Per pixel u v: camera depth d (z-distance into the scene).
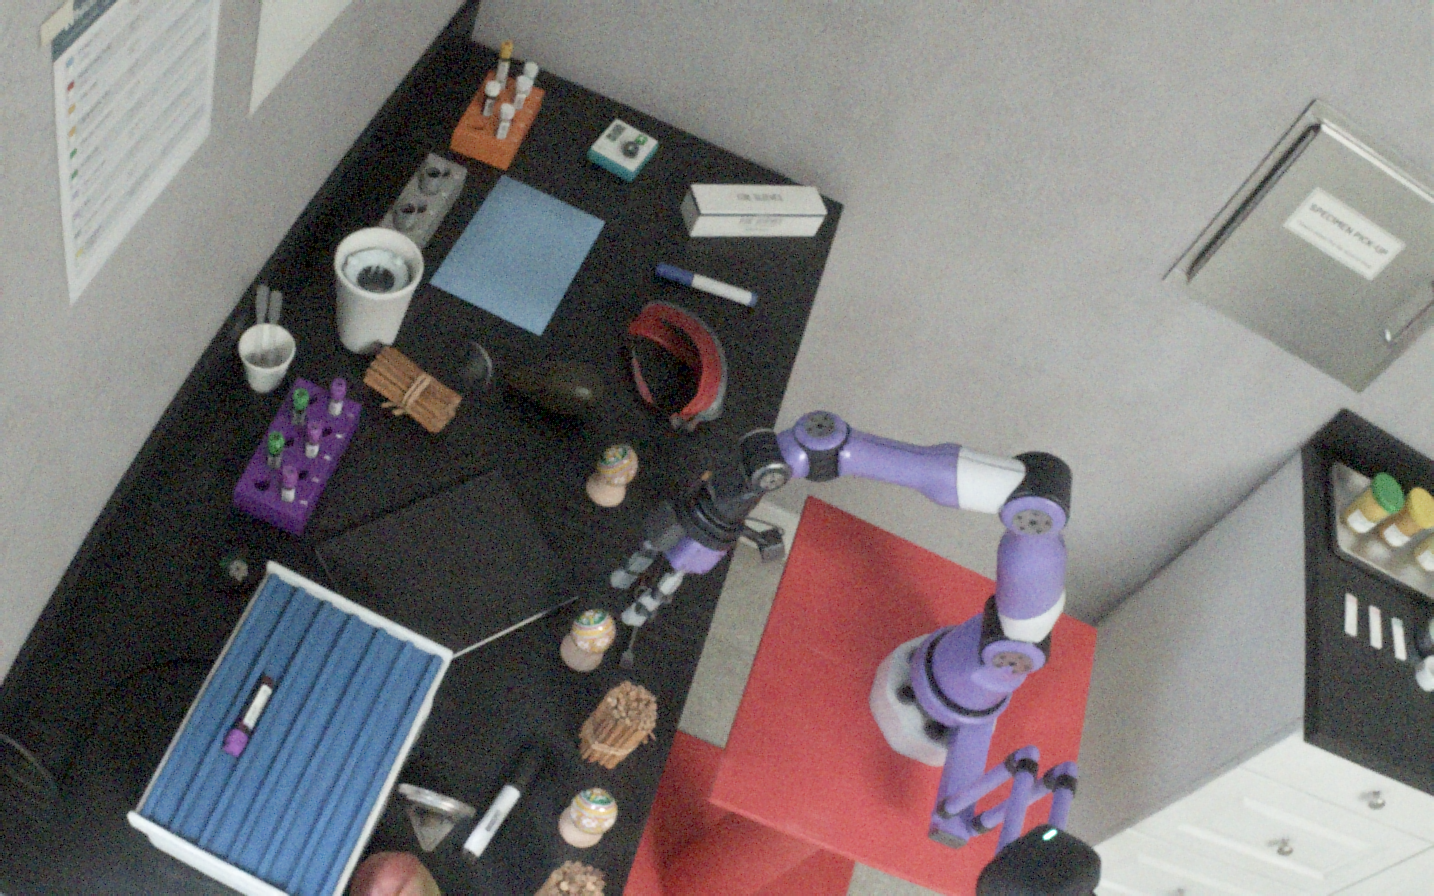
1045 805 1.450
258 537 1.268
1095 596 2.437
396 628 1.133
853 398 2.199
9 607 0.968
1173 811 1.931
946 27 1.607
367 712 1.094
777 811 1.339
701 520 1.157
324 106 1.299
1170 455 2.089
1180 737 1.984
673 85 1.799
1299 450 1.992
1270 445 2.004
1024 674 1.340
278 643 1.099
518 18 1.773
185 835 0.974
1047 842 0.906
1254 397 1.936
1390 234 1.603
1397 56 1.419
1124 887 2.212
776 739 1.387
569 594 1.345
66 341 0.894
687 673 1.352
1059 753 1.496
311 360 1.405
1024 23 1.568
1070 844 0.900
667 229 1.698
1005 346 2.011
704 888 1.976
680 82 1.792
